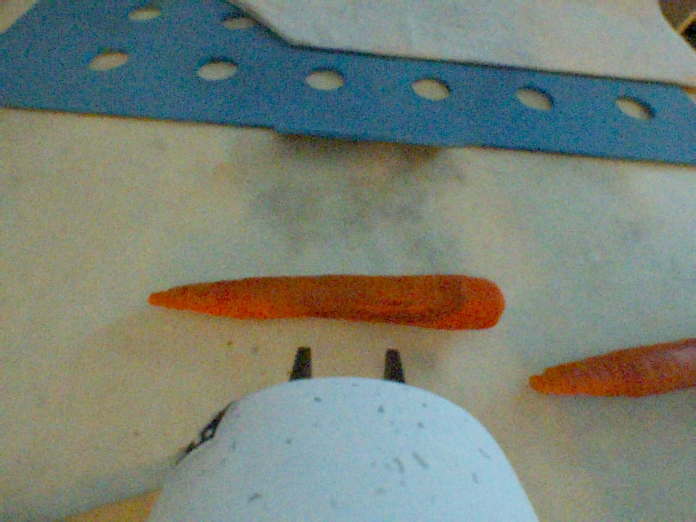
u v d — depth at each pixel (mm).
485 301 127
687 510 120
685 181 211
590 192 200
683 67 270
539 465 124
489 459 53
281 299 131
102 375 130
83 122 201
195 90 216
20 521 106
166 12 264
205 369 134
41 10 254
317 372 136
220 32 254
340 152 203
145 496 109
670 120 236
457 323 131
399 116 217
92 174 181
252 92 219
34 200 170
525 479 122
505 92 239
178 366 134
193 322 143
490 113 225
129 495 111
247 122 204
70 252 156
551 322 154
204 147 197
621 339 152
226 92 217
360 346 143
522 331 151
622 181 207
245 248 164
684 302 165
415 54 252
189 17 263
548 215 188
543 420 132
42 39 234
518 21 288
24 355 132
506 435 129
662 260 177
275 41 253
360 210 181
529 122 223
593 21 298
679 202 201
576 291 164
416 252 169
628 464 126
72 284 148
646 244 182
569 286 165
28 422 120
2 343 133
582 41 277
